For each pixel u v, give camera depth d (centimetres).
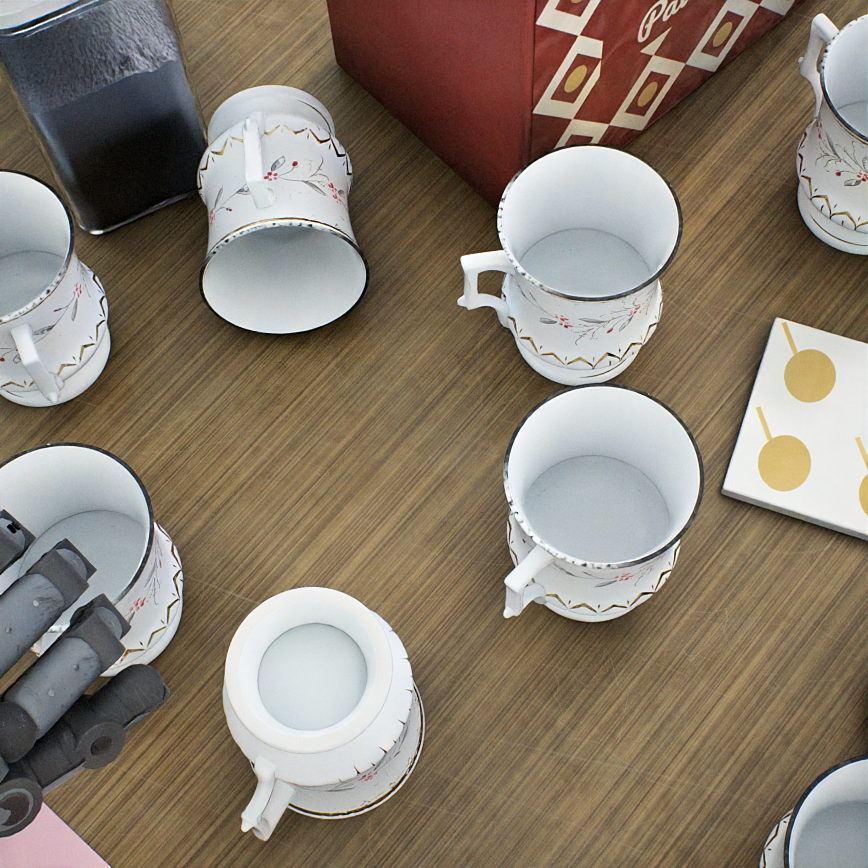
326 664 59.3
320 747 56.4
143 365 75.3
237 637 58.4
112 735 48.8
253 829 63.2
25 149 81.2
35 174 80.4
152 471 72.8
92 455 62.2
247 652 58.4
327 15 84.2
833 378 72.5
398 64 75.8
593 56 69.1
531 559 60.6
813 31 71.7
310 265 75.6
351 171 74.7
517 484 61.9
